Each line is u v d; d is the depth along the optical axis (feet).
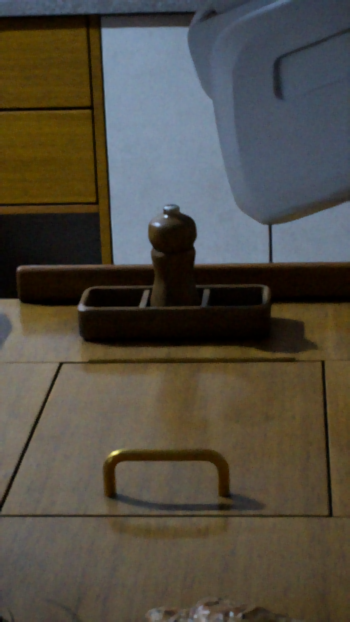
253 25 1.723
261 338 4.377
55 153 8.704
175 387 4.027
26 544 3.184
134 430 3.755
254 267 4.684
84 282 4.740
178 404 3.910
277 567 3.047
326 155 1.703
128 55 8.484
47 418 3.850
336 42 1.695
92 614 2.894
